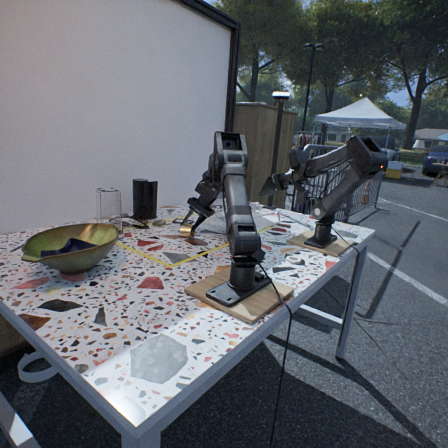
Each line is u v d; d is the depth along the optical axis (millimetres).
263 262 970
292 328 1907
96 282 761
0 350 1350
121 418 420
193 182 1721
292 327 1917
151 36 1301
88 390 468
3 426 923
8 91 952
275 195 3239
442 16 24258
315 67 27418
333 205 1099
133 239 1079
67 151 1137
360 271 1491
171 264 901
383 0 27427
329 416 1302
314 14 27679
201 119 1656
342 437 1211
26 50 964
